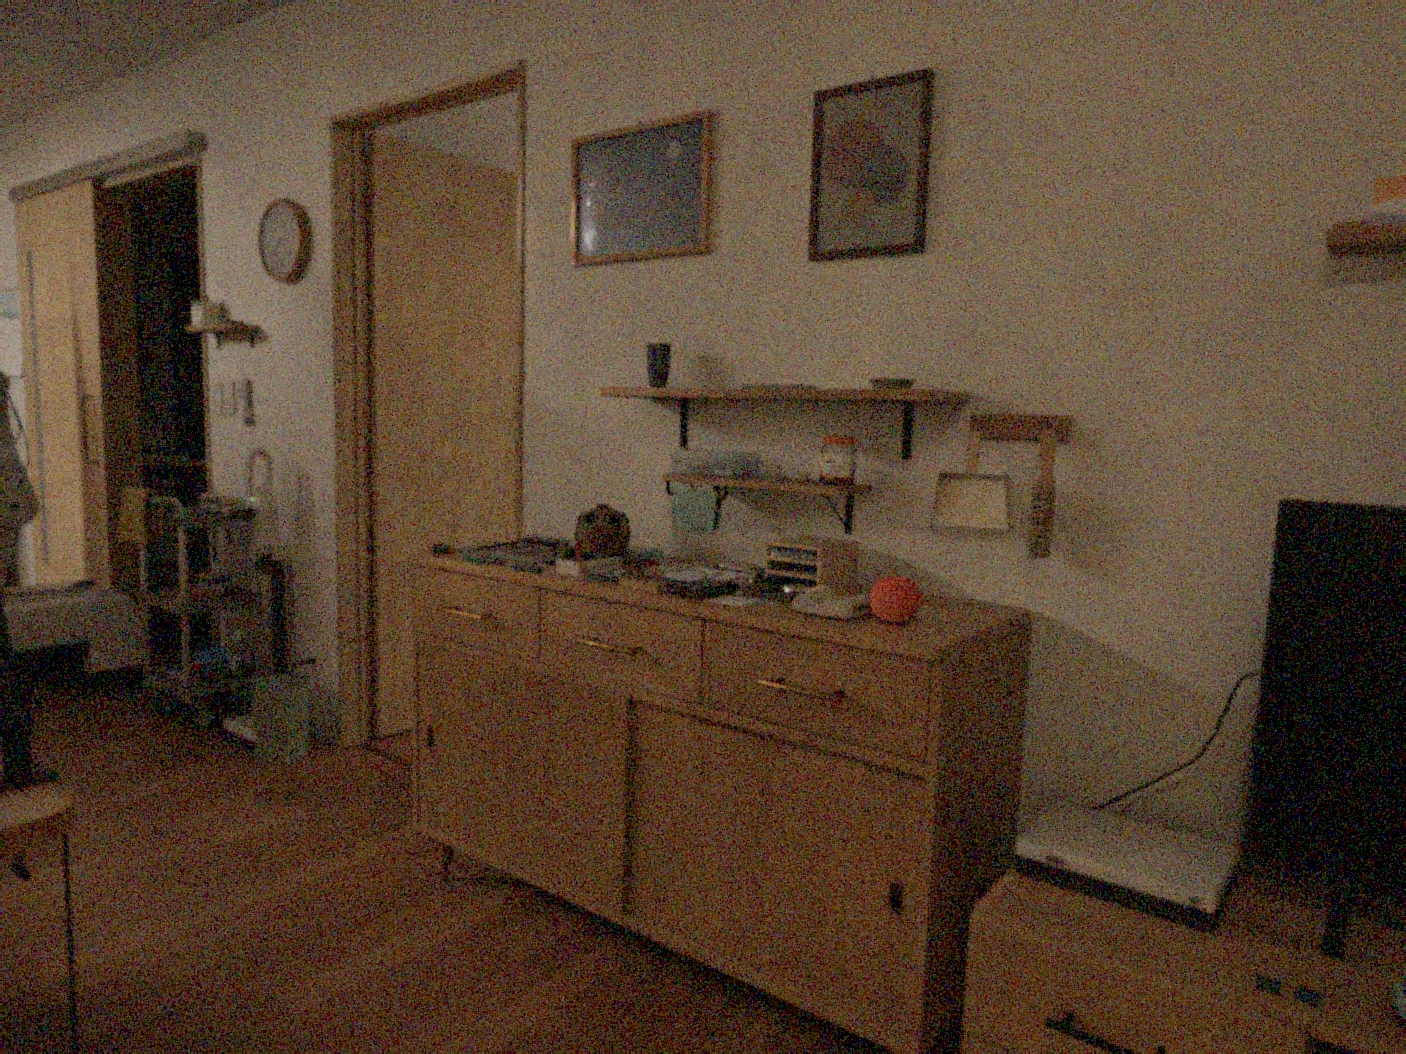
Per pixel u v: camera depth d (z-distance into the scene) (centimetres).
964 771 153.2
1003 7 168.8
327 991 184.2
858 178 187.2
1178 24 152.5
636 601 176.4
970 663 150.7
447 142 335.8
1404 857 123.7
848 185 188.7
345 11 285.4
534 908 217.5
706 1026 177.1
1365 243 133.5
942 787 146.2
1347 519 124.6
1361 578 124.2
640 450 228.3
